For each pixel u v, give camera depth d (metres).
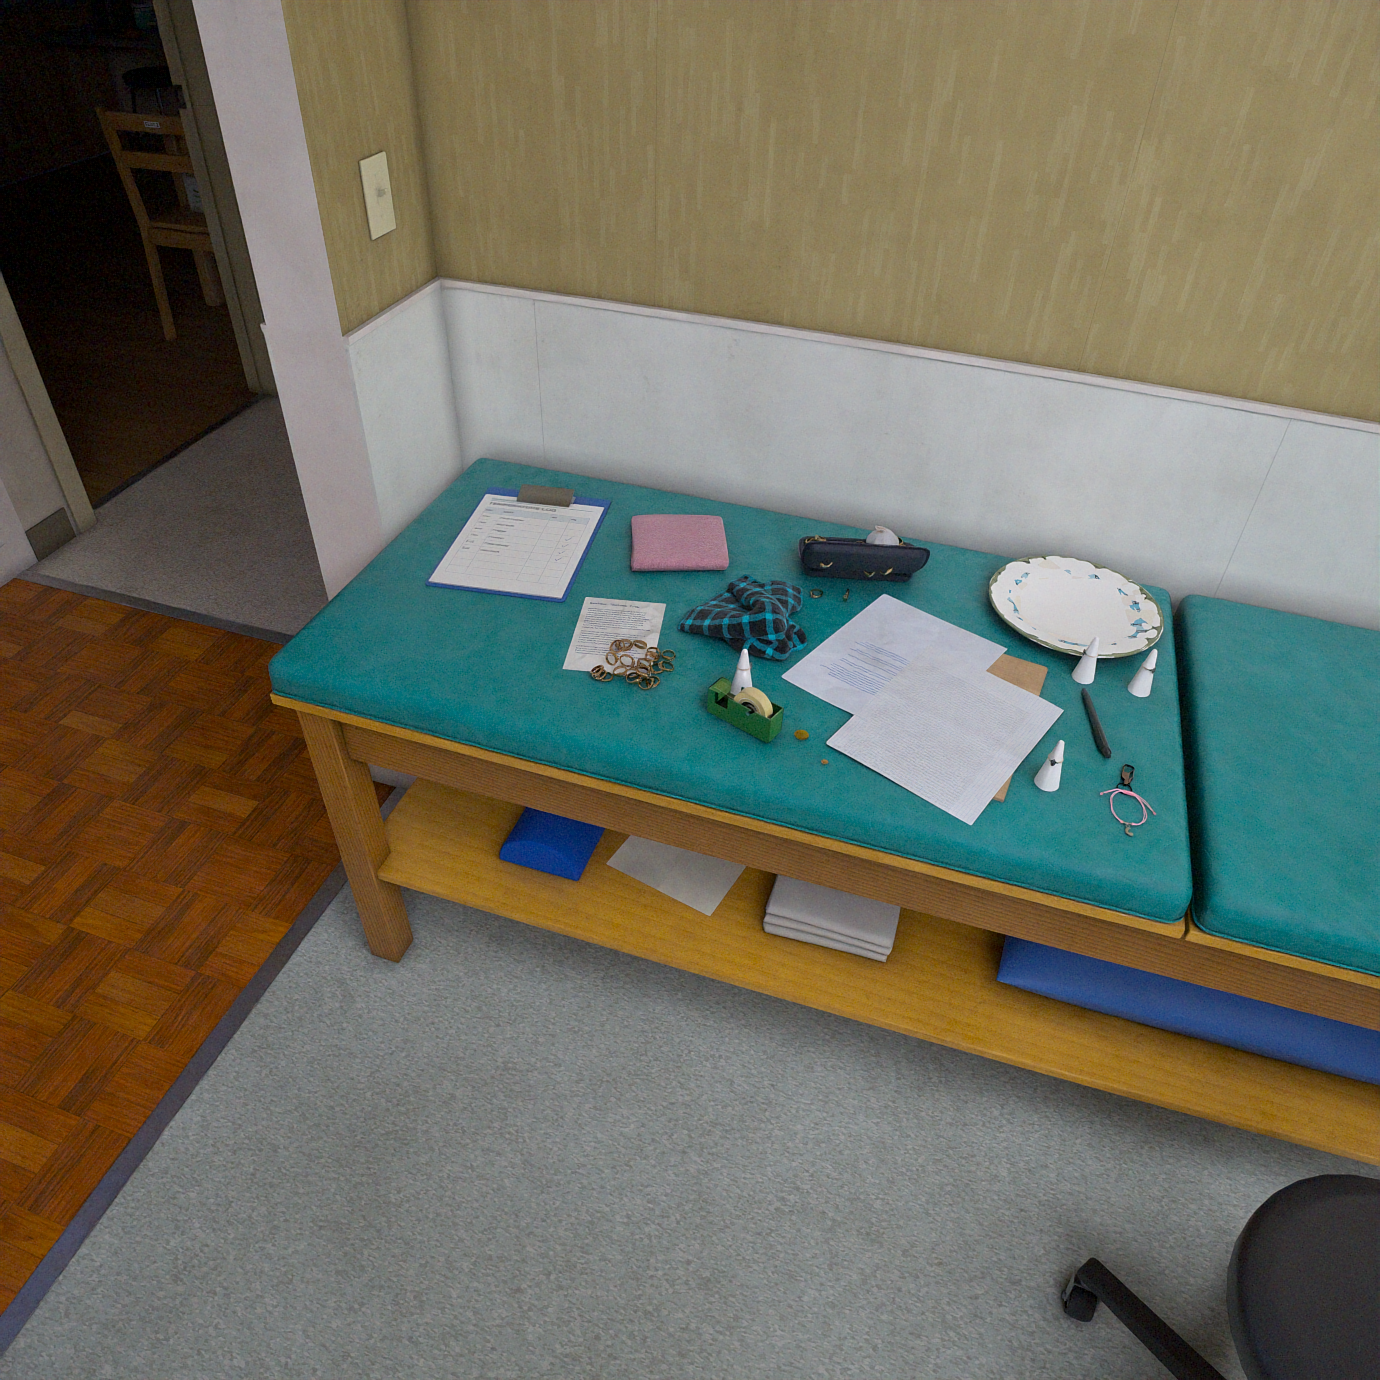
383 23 1.446
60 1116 1.629
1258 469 1.516
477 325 1.780
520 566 1.613
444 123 1.579
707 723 1.353
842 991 1.570
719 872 1.742
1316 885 1.170
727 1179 1.597
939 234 1.460
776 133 1.442
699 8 1.371
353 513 1.756
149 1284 1.443
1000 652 1.482
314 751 1.536
